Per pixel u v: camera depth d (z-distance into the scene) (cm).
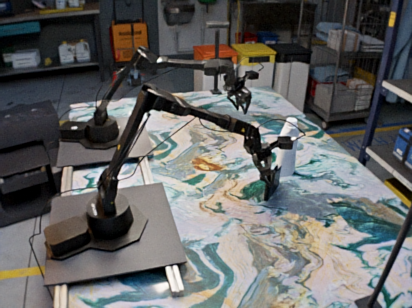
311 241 105.9
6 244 199.0
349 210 118.4
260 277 94.2
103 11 453.3
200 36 507.3
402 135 180.3
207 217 115.0
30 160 214.2
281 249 103.1
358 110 335.6
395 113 374.4
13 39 436.6
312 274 94.9
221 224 112.3
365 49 301.6
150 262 93.5
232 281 93.0
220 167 140.3
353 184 131.5
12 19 364.8
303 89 336.3
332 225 112.0
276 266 97.5
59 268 90.1
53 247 90.9
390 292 88.5
